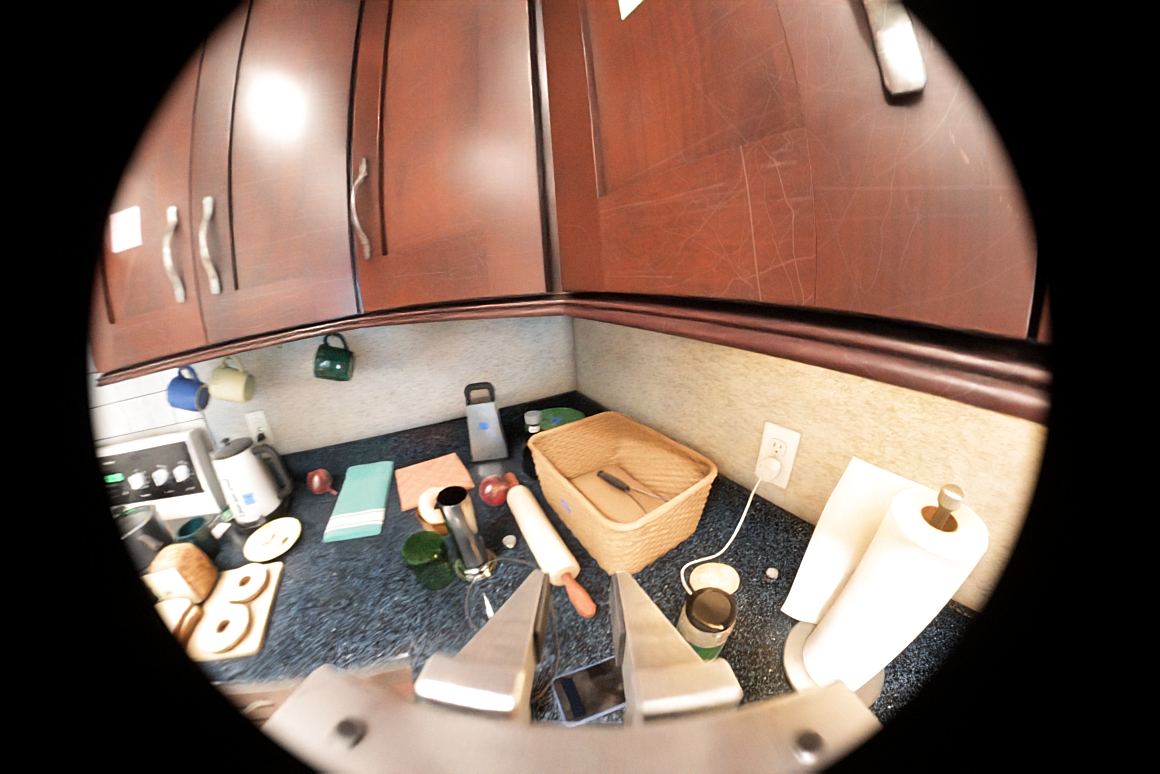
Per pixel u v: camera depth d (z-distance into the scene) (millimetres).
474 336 923
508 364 993
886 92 59
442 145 363
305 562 433
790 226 120
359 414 791
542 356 1045
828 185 97
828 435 359
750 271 147
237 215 338
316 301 445
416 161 382
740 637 305
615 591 88
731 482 536
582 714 232
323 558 455
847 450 331
